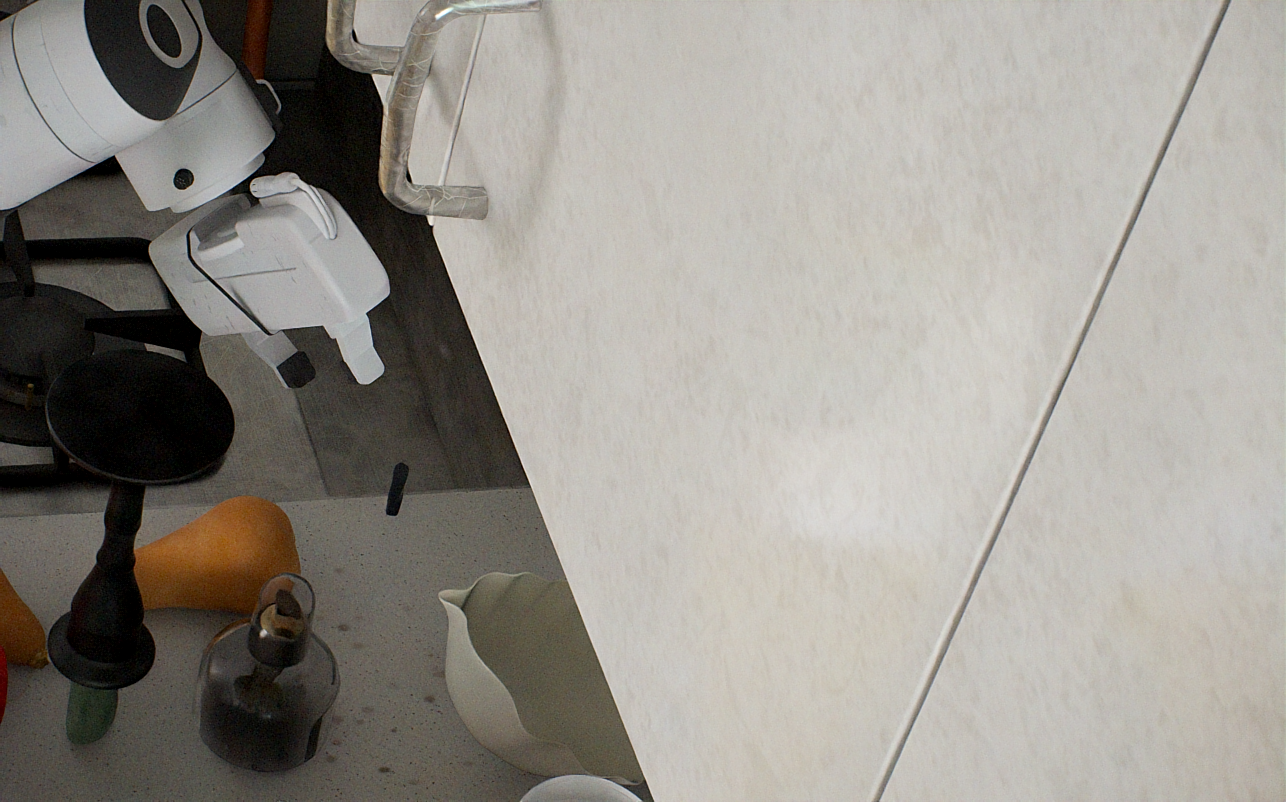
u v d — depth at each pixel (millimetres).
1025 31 740
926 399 798
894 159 809
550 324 1057
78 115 1625
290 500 1846
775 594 893
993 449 766
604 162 1003
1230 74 657
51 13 1626
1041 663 747
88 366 1518
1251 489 657
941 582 795
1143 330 696
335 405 2181
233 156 1733
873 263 824
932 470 797
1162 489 692
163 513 1810
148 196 1747
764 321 891
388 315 2266
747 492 908
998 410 762
